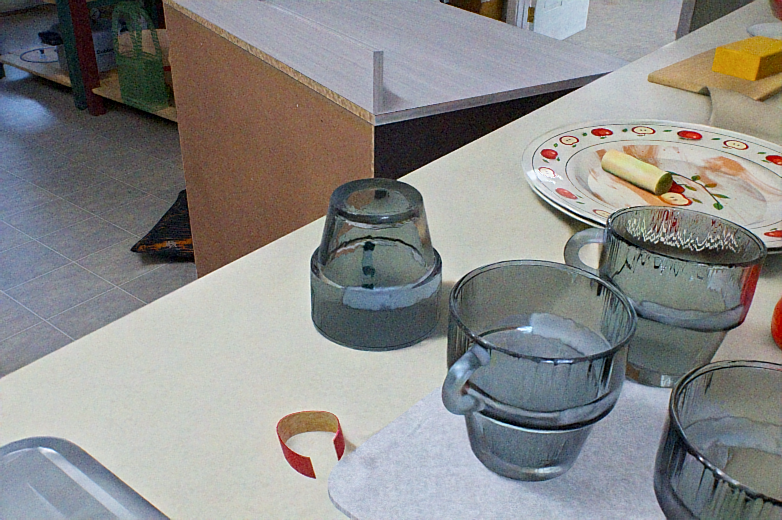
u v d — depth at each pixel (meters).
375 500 0.354
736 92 0.855
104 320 2.077
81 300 2.162
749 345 0.474
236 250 1.629
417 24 1.427
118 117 3.508
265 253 0.564
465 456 0.380
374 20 1.449
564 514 0.349
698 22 3.775
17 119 3.461
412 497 0.356
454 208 0.637
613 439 0.393
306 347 0.463
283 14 1.133
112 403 0.415
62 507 0.347
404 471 0.370
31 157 3.073
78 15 3.287
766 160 0.684
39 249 2.414
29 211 2.648
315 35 1.060
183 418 0.406
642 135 0.735
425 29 1.392
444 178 0.691
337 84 1.040
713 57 1.041
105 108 3.615
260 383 0.433
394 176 1.035
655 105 0.889
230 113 1.444
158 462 0.378
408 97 1.038
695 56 1.044
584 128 0.738
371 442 0.387
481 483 0.364
